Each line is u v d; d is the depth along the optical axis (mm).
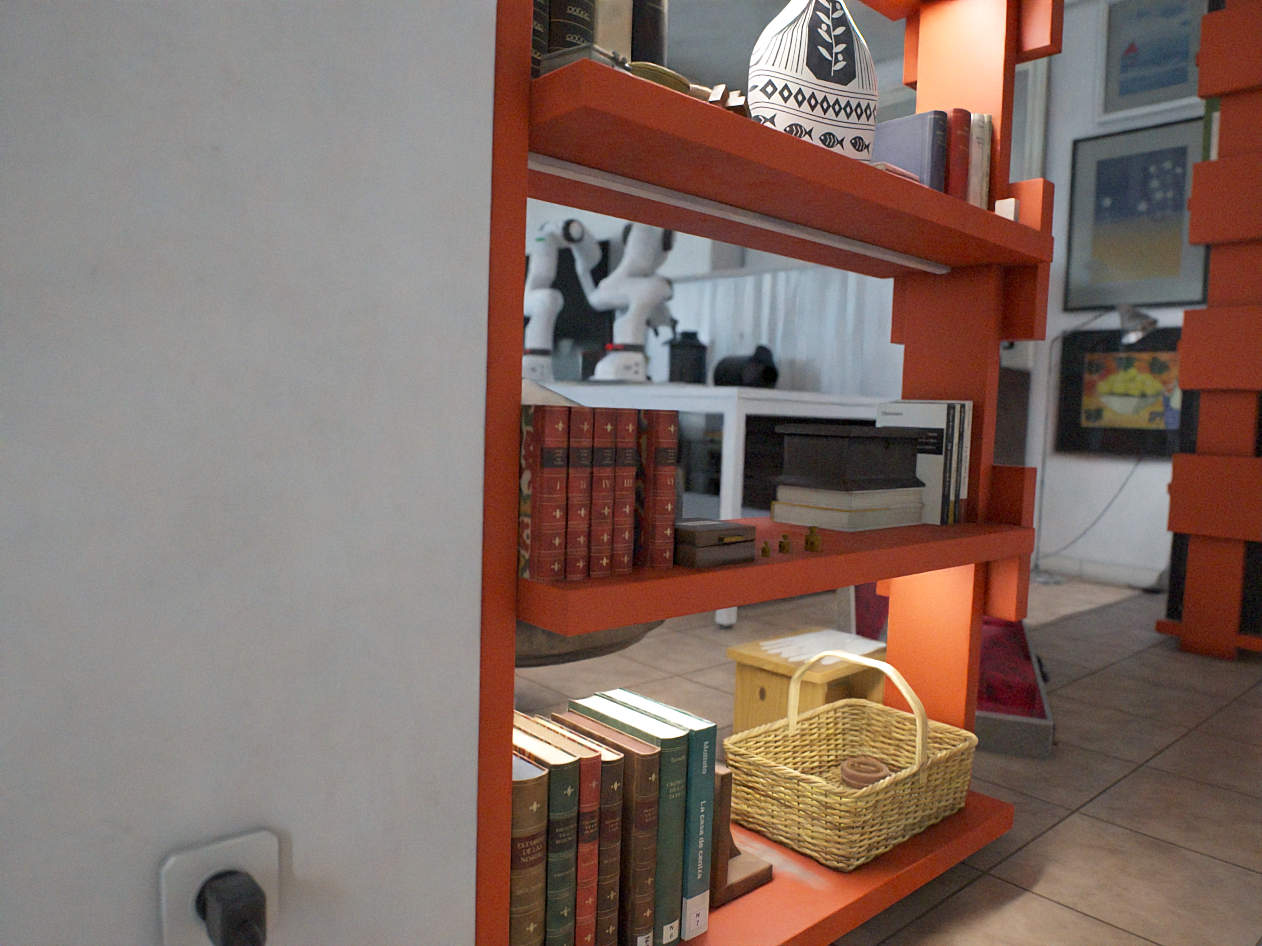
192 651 621
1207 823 1527
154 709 607
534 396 1290
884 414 1419
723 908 1071
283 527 658
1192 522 2677
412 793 748
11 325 535
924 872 1213
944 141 1285
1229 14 2559
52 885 572
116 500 582
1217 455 2660
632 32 923
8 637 546
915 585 1472
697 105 810
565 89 741
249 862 649
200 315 607
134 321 580
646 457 883
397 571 723
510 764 821
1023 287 1364
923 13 1433
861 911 1111
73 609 569
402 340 710
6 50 521
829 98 1083
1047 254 1314
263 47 620
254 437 639
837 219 1102
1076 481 4085
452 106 722
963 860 1378
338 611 692
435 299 726
